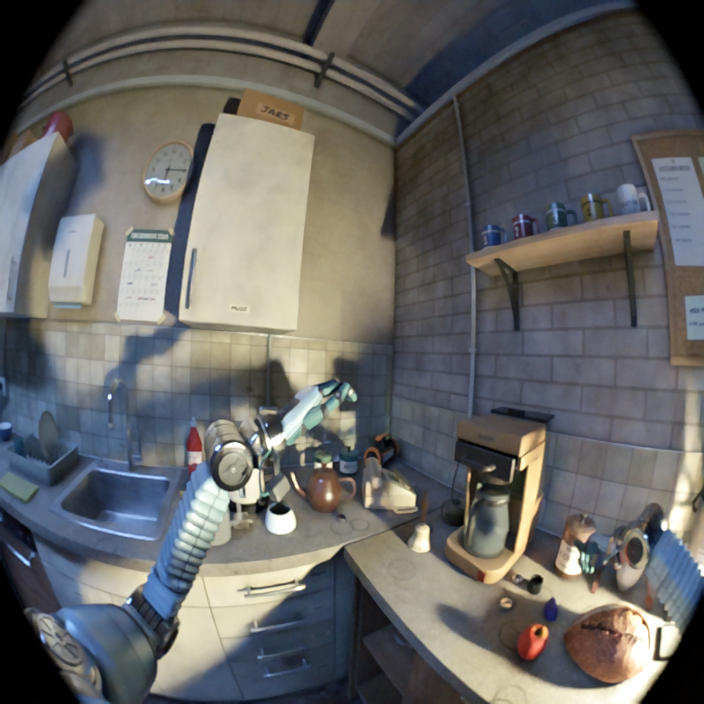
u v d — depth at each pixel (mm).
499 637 312
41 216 306
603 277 504
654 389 332
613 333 479
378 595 501
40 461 330
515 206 803
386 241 1514
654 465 293
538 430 515
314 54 1012
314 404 374
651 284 338
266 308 850
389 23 1044
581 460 547
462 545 593
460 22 910
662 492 241
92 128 505
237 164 765
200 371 994
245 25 926
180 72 775
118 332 770
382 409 1496
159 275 881
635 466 360
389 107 1424
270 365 1147
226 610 521
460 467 1019
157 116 761
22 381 346
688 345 206
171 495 706
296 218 896
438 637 356
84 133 472
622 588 218
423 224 1311
